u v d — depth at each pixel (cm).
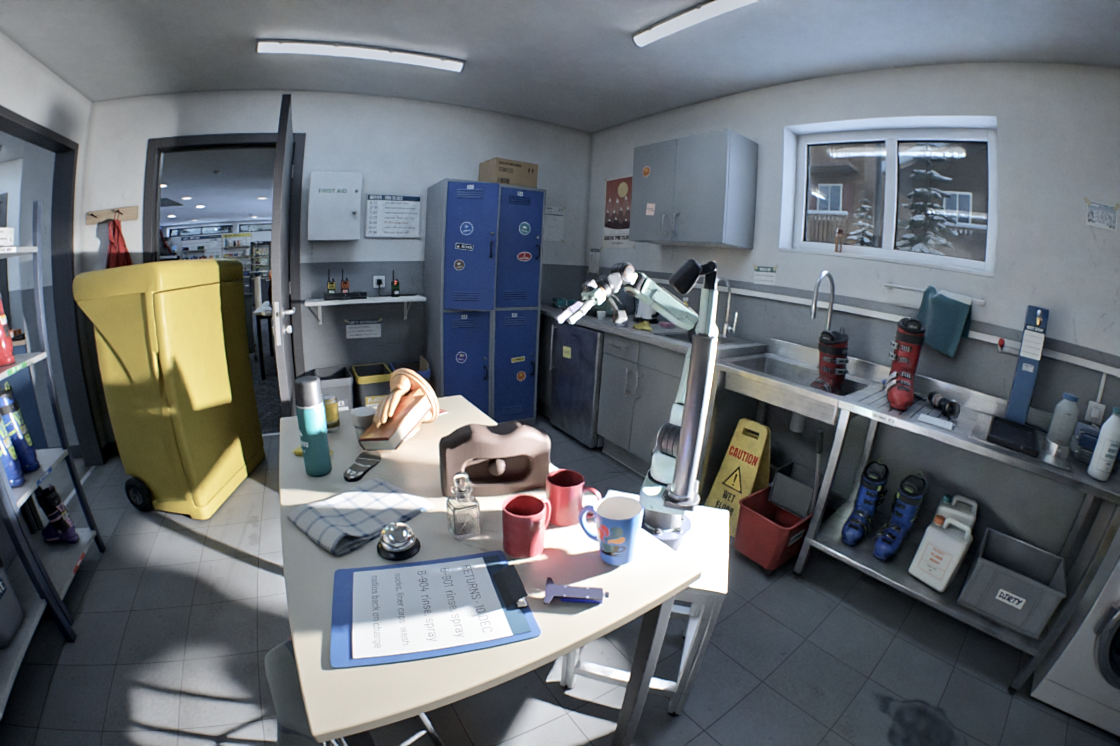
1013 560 104.9
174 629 98.2
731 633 137.2
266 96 210.1
